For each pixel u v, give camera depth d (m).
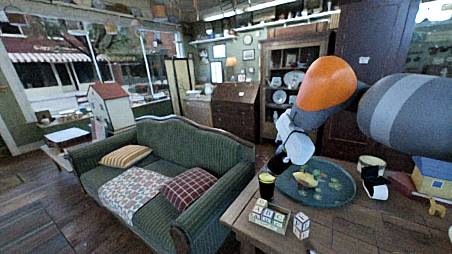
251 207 0.809
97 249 1.445
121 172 1.697
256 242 0.666
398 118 0.276
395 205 0.775
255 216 0.728
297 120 0.516
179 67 4.039
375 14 1.688
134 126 2.520
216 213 0.977
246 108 2.932
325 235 0.661
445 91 0.248
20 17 2.835
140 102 4.722
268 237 0.666
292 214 0.759
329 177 0.976
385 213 0.741
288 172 1.040
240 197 0.873
